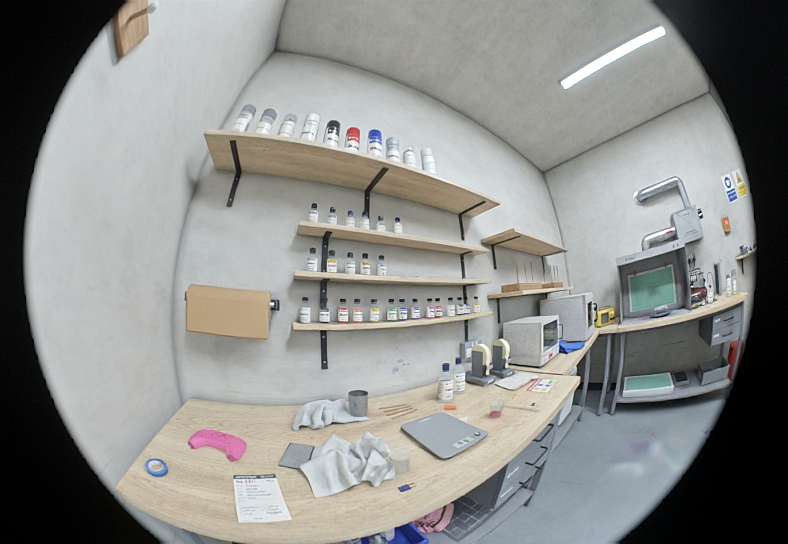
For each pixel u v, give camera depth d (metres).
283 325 0.706
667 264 0.806
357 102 1.110
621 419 0.672
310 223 0.730
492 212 1.457
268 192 0.777
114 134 0.112
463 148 1.492
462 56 1.071
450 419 0.531
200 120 0.488
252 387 0.587
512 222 1.579
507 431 0.413
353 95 1.111
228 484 0.161
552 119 1.488
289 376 0.666
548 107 1.358
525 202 1.819
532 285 1.188
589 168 1.771
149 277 0.359
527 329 0.971
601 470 0.346
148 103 0.180
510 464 0.391
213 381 0.518
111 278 0.184
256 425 0.436
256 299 0.585
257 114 0.801
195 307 0.474
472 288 1.182
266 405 0.590
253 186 0.750
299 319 0.739
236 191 0.711
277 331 0.690
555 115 1.424
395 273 0.971
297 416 0.512
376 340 0.859
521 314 1.391
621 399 0.804
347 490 0.246
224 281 0.633
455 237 1.202
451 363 1.006
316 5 0.632
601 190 1.654
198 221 0.614
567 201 2.119
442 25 0.829
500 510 0.404
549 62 0.886
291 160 0.720
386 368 0.848
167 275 0.472
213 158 0.602
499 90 1.331
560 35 0.597
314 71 1.019
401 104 1.292
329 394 0.714
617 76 0.620
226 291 0.549
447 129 1.464
